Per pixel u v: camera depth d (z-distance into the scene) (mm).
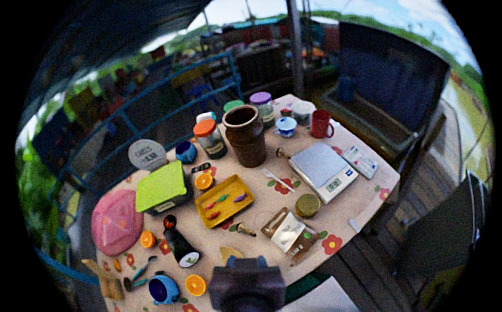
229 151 670
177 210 515
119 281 283
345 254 844
